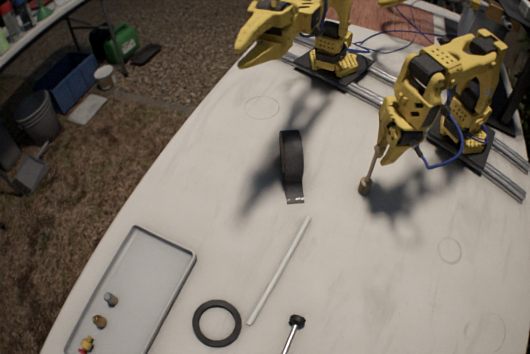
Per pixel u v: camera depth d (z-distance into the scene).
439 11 0.975
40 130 1.510
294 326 0.395
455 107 0.475
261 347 0.393
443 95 0.671
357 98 0.654
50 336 0.381
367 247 0.470
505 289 0.411
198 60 1.998
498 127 0.604
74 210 1.370
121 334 0.394
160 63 2.000
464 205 0.504
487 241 0.463
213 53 2.032
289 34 0.330
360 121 0.615
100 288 0.429
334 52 0.579
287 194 0.520
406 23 0.877
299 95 0.658
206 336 0.401
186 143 0.590
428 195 0.518
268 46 0.335
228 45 2.090
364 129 0.603
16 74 2.200
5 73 2.265
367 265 0.454
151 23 2.392
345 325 0.406
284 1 0.316
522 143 0.592
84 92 1.853
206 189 0.532
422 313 0.407
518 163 0.545
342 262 0.458
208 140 0.592
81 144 1.614
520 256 0.440
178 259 0.461
